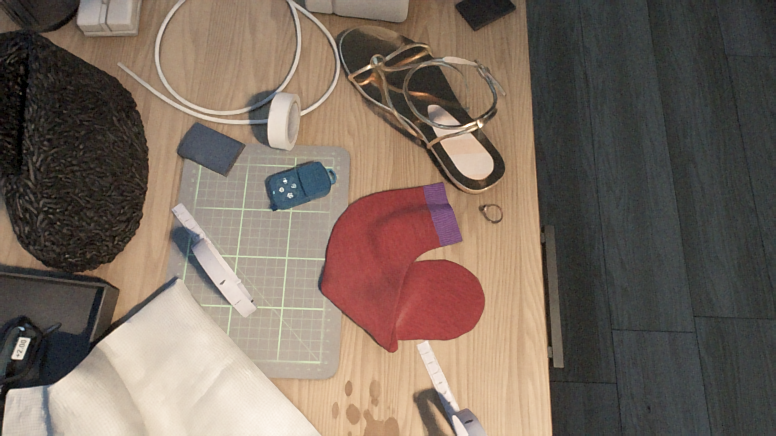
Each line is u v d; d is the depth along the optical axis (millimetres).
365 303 513
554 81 1474
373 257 540
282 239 544
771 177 1395
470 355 514
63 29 621
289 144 555
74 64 527
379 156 578
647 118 1443
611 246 1329
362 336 518
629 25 1536
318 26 629
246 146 575
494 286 536
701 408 1213
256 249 540
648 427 1198
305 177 551
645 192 1376
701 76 1487
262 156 572
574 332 1261
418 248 544
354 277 530
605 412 1206
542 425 496
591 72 1485
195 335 492
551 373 1231
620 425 1199
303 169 554
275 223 549
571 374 1231
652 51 1510
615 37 1522
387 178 570
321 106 596
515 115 597
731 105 1460
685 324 1272
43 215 453
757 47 1521
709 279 1307
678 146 1418
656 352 1250
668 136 1427
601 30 1529
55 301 520
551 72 1483
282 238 544
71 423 404
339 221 548
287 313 521
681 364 1242
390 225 542
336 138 584
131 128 563
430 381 506
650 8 1556
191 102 595
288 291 527
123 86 599
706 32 1533
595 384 1225
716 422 1204
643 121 1440
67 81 498
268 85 603
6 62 486
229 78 605
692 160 1406
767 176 1395
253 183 562
